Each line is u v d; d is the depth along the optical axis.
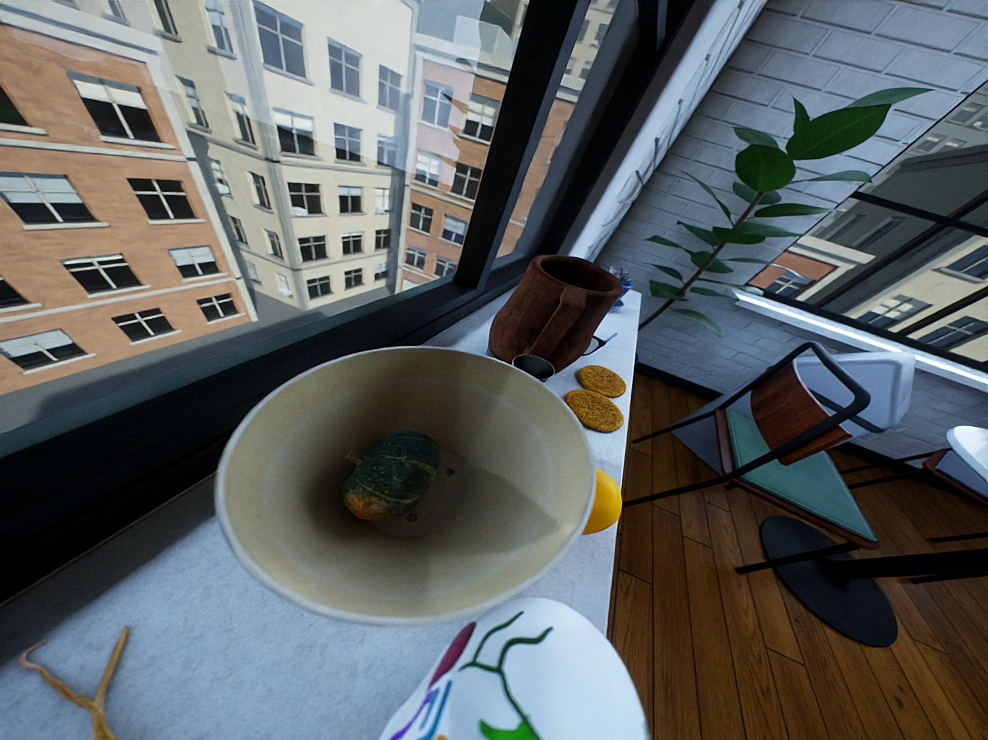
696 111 1.092
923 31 0.839
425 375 0.238
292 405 0.168
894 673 0.859
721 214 1.263
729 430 0.951
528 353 0.303
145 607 0.149
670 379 1.882
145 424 0.169
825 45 0.908
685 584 0.911
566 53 0.272
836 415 0.586
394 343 0.330
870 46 0.883
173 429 0.171
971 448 0.723
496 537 0.181
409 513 0.214
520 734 0.085
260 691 0.138
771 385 0.856
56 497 0.135
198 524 0.181
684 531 1.062
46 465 0.142
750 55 0.968
